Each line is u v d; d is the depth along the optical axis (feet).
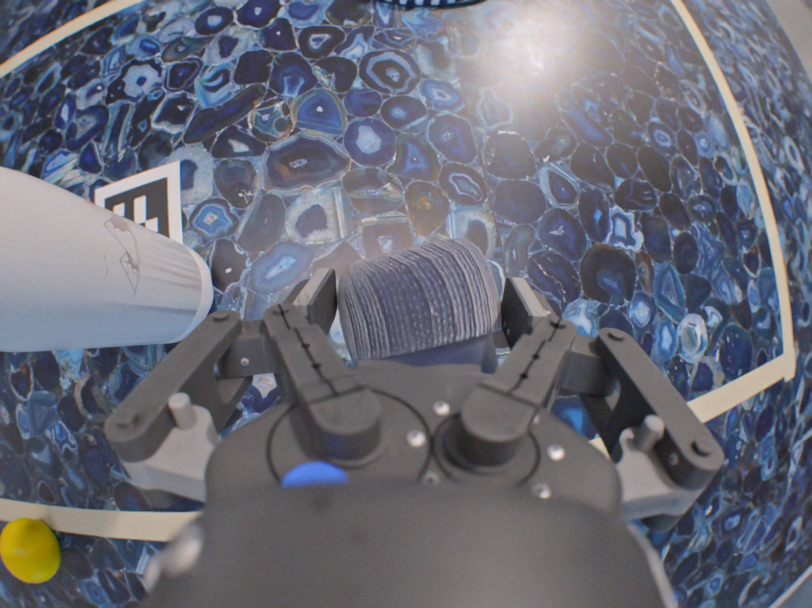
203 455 0.222
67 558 0.689
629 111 0.897
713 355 0.877
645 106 0.905
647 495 0.194
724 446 0.869
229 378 0.362
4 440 0.692
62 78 0.765
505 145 0.854
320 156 0.816
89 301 0.366
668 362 0.861
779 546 0.887
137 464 0.205
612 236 0.864
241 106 0.808
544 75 0.878
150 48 0.795
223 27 0.816
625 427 0.273
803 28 1.307
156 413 0.221
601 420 0.316
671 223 0.885
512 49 0.876
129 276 0.444
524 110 0.865
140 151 0.781
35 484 0.697
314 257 0.803
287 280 0.796
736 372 0.884
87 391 0.737
